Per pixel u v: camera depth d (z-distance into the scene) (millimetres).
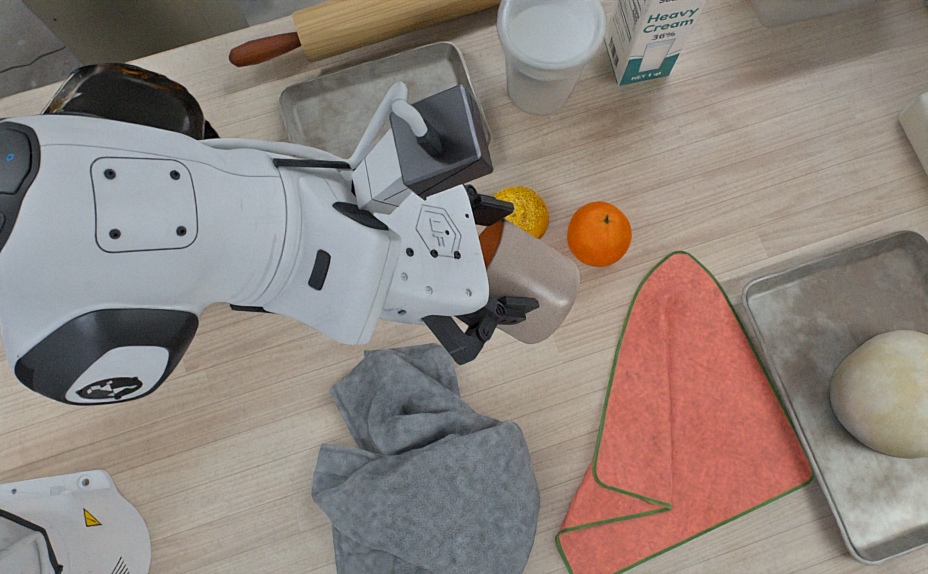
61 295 344
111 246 330
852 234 900
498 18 976
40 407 849
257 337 869
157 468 832
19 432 842
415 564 762
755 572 804
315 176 412
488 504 766
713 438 838
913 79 953
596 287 884
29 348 377
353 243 378
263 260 383
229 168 377
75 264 327
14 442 840
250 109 943
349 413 834
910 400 763
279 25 973
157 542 813
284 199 387
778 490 823
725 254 894
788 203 910
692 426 841
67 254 322
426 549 755
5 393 853
